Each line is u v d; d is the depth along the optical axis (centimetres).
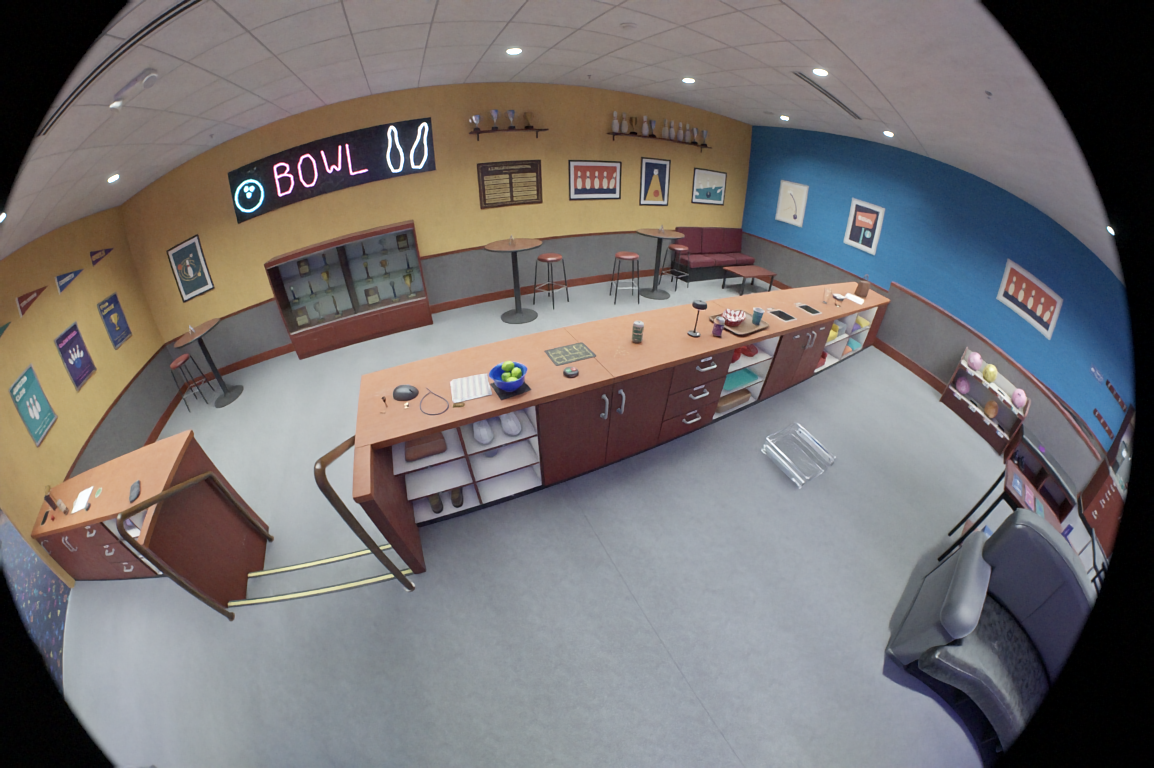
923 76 66.8
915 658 67.5
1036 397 111.3
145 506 78.0
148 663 56.5
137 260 222.5
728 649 115.5
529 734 92.4
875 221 357.5
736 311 220.7
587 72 307.3
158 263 249.4
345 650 114.6
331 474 246.3
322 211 350.0
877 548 137.5
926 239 282.2
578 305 504.3
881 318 315.5
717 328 196.6
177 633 85.9
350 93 257.9
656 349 187.6
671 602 139.1
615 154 459.9
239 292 346.7
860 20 56.6
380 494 125.3
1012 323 171.9
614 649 123.1
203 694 64.9
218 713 60.8
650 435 209.1
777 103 301.6
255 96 156.0
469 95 337.1
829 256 468.6
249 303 362.6
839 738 61.3
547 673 115.3
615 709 100.4
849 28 71.2
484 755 83.4
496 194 436.1
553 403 160.4
